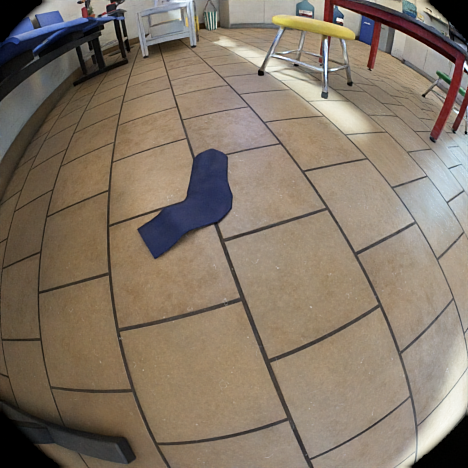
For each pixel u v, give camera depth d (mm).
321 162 468
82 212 416
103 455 129
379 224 379
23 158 606
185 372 261
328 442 181
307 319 298
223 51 1057
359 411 204
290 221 388
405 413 175
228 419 220
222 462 173
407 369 226
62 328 281
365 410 203
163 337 288
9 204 460
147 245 363
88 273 341
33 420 119
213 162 464
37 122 735
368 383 230
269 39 1352
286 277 335
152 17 1640
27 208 439
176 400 236
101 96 798
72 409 195
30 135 681
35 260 352
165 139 530
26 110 614
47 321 284
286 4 1585
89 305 309
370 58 938
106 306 310
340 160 474
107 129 596
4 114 430
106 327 291
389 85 883
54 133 663
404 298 297
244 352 277
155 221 389
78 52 997
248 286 329
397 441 139
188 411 227
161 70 898
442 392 168
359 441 168
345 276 329
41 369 226
